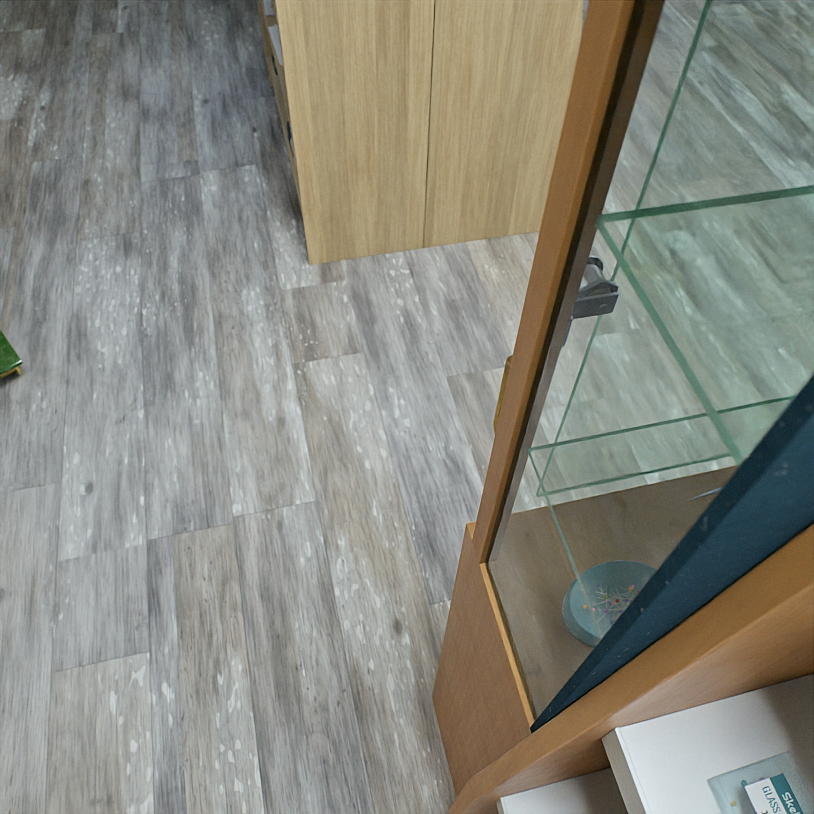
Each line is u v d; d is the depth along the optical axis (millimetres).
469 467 1547
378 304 1832
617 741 470
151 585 1373
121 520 1454
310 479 1521
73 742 1202
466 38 1498
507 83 1608
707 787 455
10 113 2325
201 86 2438
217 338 1753
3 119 2304
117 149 2213
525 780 634
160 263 1908
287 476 1524
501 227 1968
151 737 1211
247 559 1410
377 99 1565
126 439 1572
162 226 1998
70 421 1597
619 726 472
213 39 2635
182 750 1200
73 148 2213
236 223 2011
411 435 1593
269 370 1696
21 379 1665
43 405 1622
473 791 681
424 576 1396
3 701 1239
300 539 1438
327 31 1417
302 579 1387
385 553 1423
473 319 1808
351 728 1227
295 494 1499
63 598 1353
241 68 2513
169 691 1257
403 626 1336
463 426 1611
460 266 1923
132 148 2217
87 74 2476
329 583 1384
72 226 1992
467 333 1779
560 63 1598
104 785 1164
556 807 725
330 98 1537
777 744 471
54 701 1241
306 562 1408
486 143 1729
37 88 2418
